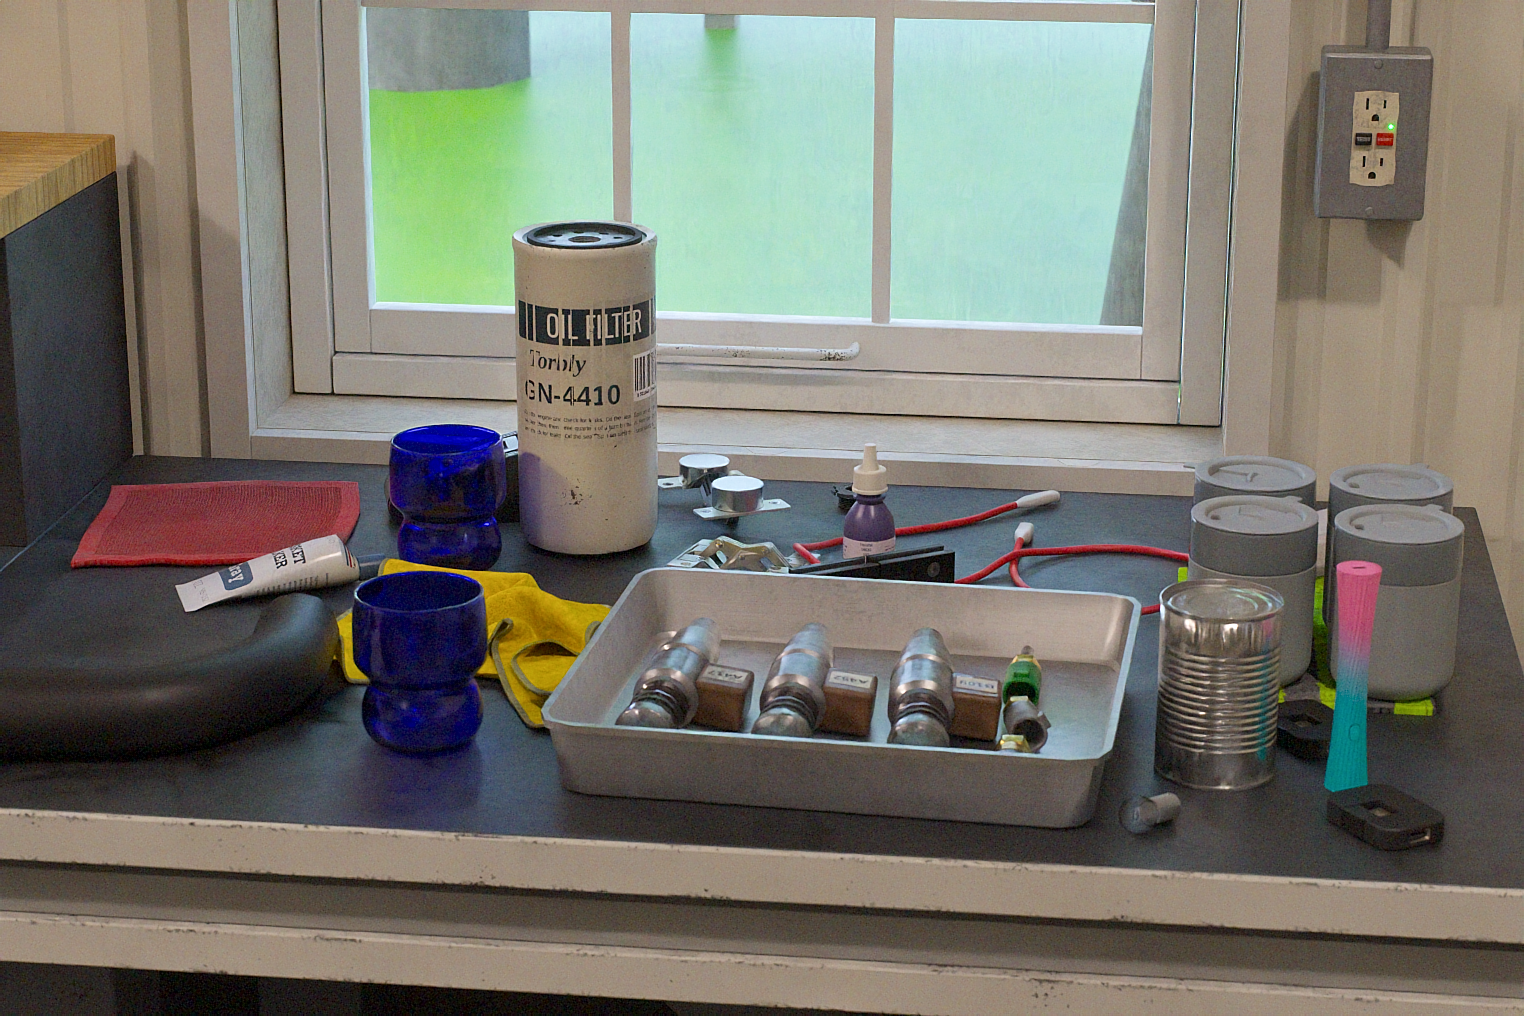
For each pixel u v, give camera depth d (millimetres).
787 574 2173
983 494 2524
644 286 2315
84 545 2377
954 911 1837
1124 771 1963
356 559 2301
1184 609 1925
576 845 1856
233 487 2521
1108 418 2646
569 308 2295
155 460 2612
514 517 2448
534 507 2358
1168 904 1818
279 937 1910
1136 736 2019
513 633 2131
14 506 2379
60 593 2286
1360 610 1892
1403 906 1800
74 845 1899
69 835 1897
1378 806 1885
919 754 1863
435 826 1877
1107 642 2135
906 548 2390
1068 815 1869
